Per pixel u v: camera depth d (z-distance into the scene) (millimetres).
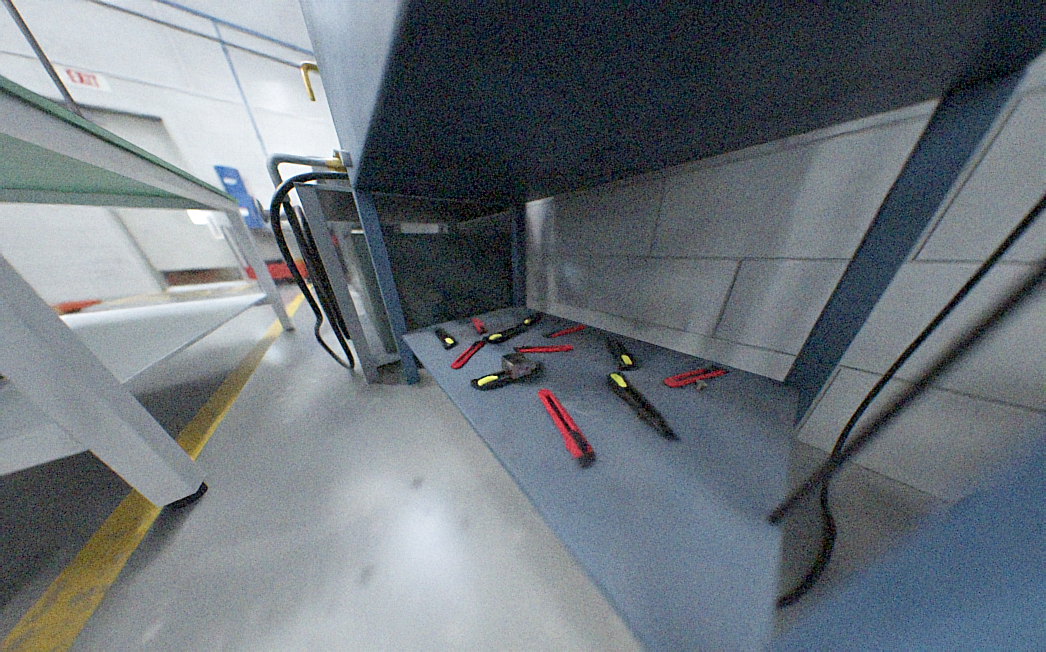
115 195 906
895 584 64
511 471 269
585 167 455
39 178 700
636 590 173
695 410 353
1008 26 170
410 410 657
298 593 312
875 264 303
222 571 336
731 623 157
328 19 291
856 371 426
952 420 366
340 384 798
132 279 2940
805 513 381
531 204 961
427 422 609
